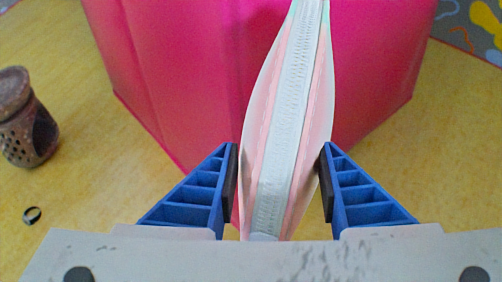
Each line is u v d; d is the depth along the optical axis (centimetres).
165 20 21.5
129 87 38.2
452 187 35.8
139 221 9.7
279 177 11.2
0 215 34.9
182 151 34.3
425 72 47.7
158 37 23.8
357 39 25.7
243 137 14.2
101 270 6.3
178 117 30.1
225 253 6.8
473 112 42.7
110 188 37.3
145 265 6.5
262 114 12.0
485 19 45.2
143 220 9.8
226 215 11.4
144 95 35.0
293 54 11.7
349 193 11.0
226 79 20.0
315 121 12.0
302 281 6.1
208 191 11.1
